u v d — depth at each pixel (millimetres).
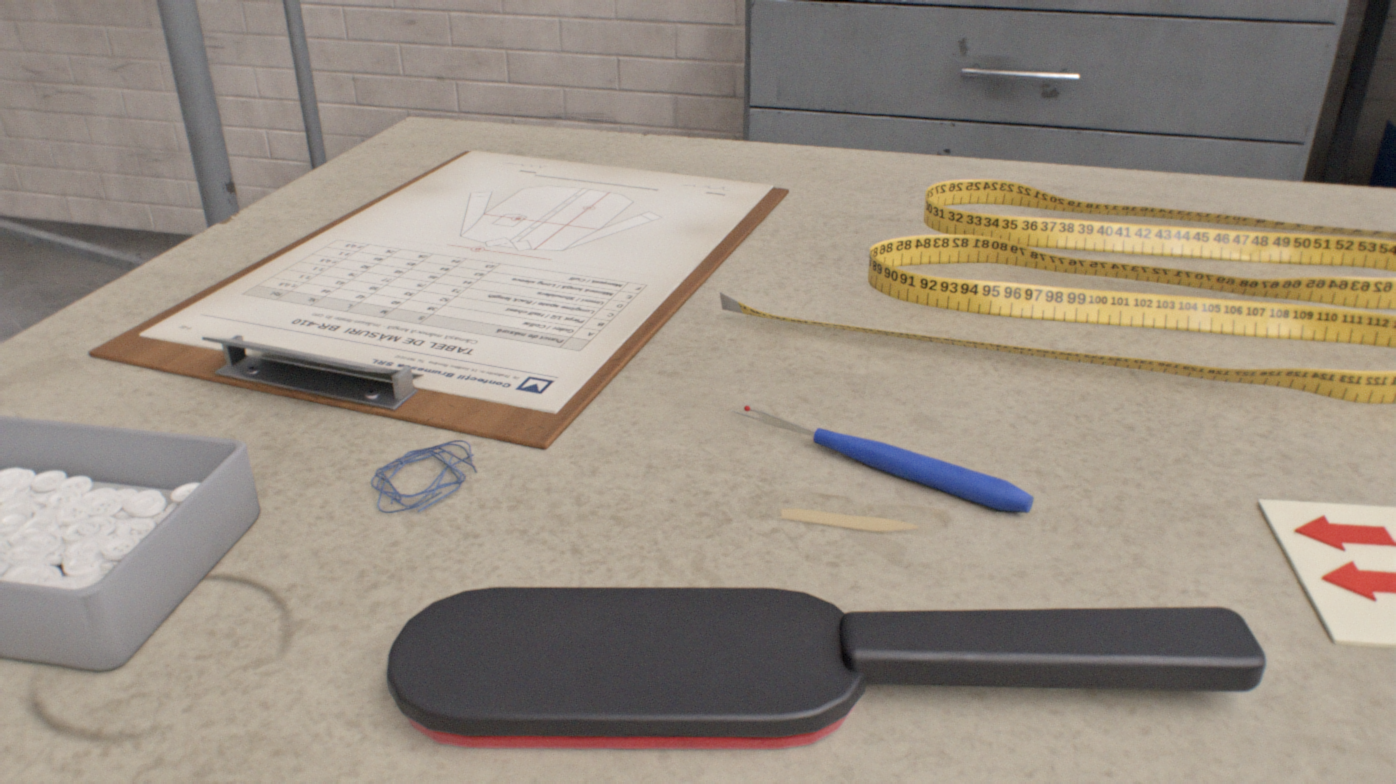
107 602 322
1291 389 482
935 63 1743
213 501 369
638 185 702
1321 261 598
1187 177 729
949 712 318
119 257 2500
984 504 403
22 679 329
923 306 556
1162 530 393
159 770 300
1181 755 304
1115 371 496
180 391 480
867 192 703
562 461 432
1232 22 1616
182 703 321
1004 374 494
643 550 383
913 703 321
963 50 1723
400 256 601
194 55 1010
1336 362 504
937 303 552
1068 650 311
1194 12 1622
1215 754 304
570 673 311
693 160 760
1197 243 608
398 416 458
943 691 325
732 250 614
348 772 299
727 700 303
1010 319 543
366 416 462
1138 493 413
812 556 380
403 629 328
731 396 477
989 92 1743
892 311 551
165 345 511
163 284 579
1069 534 391
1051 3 1663
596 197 682
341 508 405
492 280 573
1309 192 703
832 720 304
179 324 528
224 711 318
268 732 311
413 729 312
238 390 481
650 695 304
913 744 308
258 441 445
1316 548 381
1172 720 315
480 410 460
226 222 657
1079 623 321
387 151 777
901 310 552
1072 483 419
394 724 314
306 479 421
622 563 377
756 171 739
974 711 318
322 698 323
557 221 647
